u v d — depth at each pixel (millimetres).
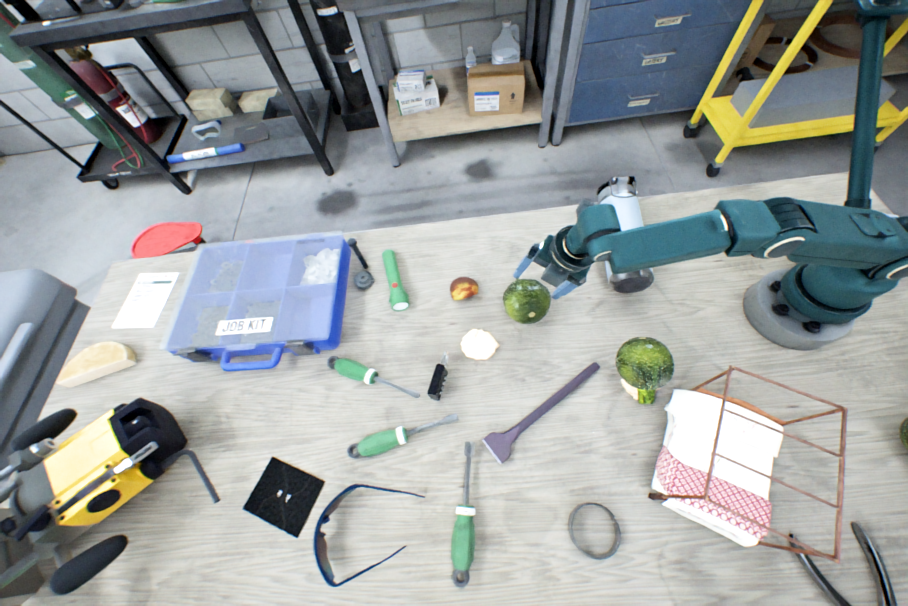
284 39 2107
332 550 570
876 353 626
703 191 831
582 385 652
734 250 418
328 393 694
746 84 1703
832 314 566
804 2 2118
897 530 511
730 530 485
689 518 529
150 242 1520
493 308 744
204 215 2125
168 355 771
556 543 545
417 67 2294
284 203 2103
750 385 622
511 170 2040
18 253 2135
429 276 798
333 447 645
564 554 537
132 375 757
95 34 1443
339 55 1990
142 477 587
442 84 2199
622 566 524
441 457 619
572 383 639
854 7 2160
